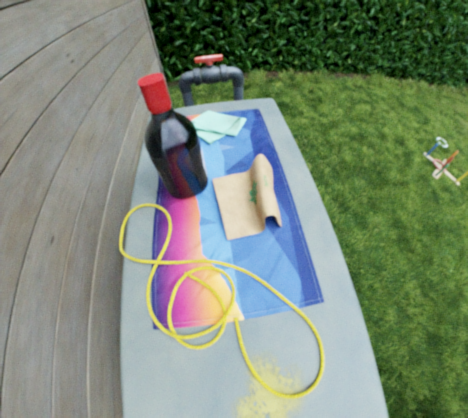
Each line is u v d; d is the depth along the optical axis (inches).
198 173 13.30
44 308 12.77
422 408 23.79
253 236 13.60
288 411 8.24
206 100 72.82
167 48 70.95
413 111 72.95
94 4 20.77
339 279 11.94
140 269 12.52
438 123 69.99
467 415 20.55
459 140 63.70
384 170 52.70
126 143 33.79
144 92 8.33
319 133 61.49
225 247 13.23
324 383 8.89
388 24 66.58
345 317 10.72
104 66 25.69
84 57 20.41
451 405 22.96
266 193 12.88
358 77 89.24
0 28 8.55
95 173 23.75
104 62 25.59
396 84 88.85
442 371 26.47
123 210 30.81
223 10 62.16
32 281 12.24
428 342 30.34
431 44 74.82
